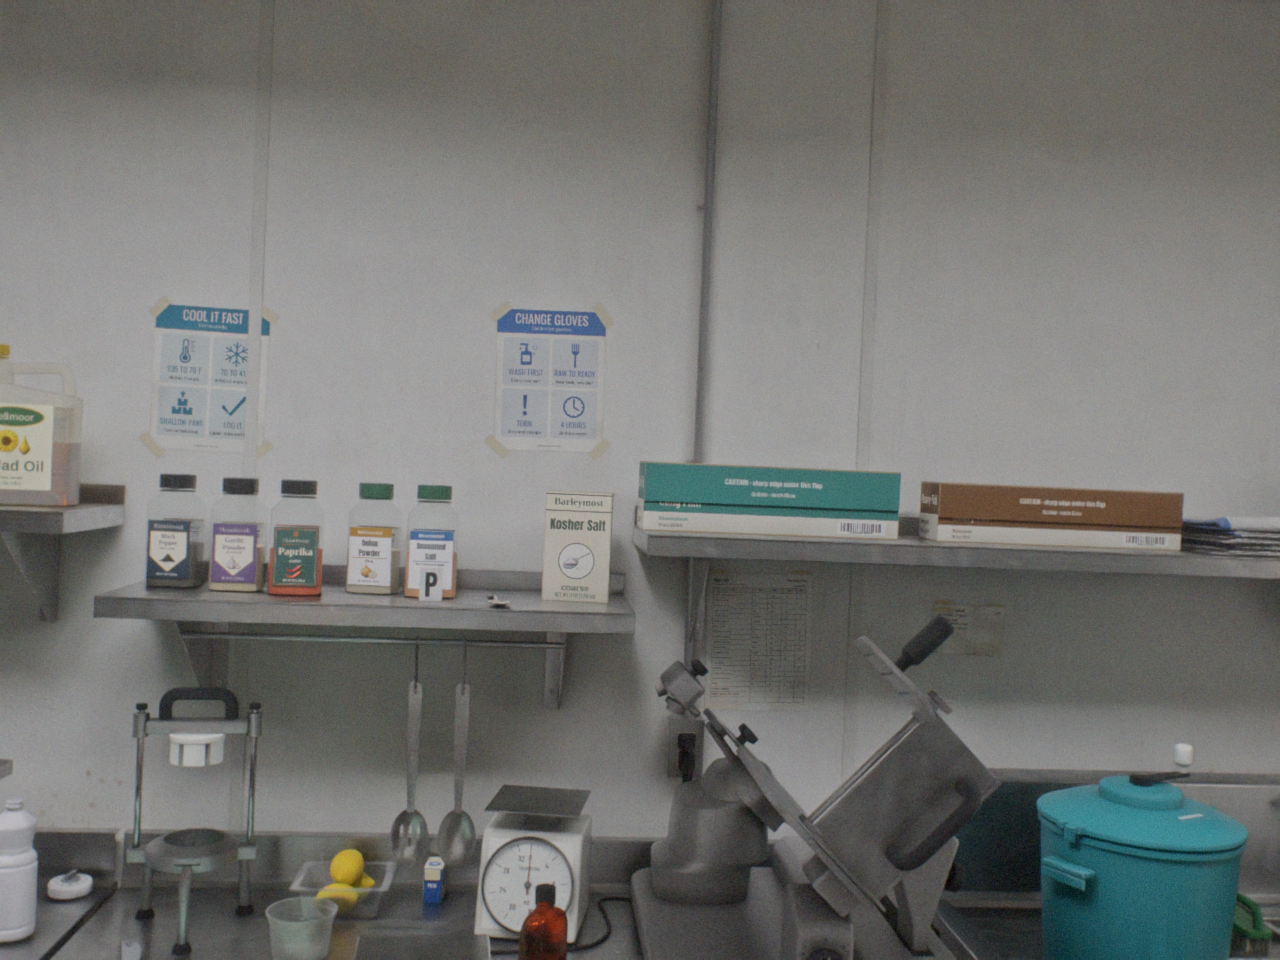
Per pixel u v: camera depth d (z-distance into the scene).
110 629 2.321
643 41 2.391
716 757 2.429
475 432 2.376
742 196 2.414
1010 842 2.426
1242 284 2.509
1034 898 2.424
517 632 2.390
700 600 2.266
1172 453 2.502
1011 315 2.467
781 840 2.321
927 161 2.445
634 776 2.415
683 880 2.108
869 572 2.450
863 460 2.443
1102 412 2.487
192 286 2.323
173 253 2.319
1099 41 2.473
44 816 2.316
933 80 2.444
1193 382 2.503
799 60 2.419
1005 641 2.478
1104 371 2.486
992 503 2.264
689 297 2.408
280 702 2.352
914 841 1.737
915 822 1.737
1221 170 2.500
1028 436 2.474
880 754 1.710
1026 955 2.194
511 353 2.378
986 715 2.477
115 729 2.325
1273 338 2.517
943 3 2.443
